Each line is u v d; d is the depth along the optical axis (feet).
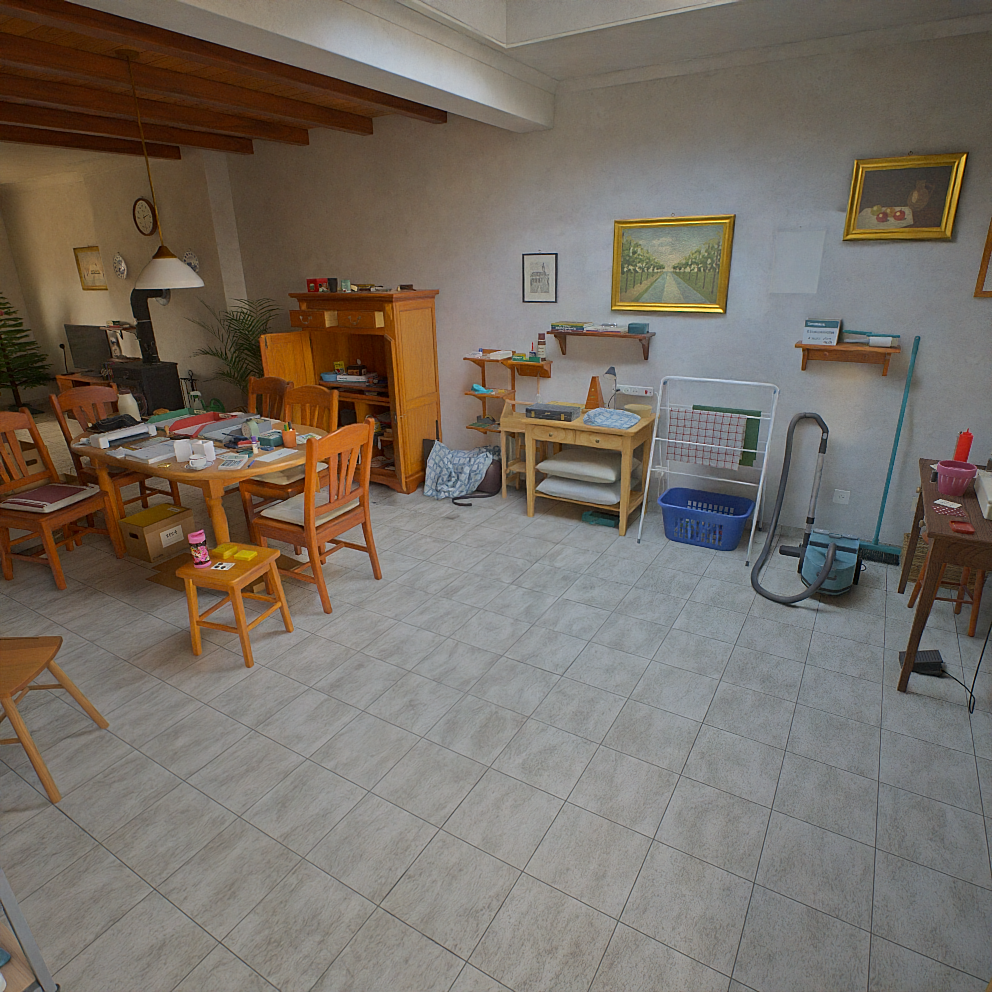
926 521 7.893
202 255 18.817
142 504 15.501
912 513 11.870
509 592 11.269
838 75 10.328
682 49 10.688
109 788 7.179
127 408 13.142
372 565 11.721
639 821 6.630
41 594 11.536
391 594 11.293
